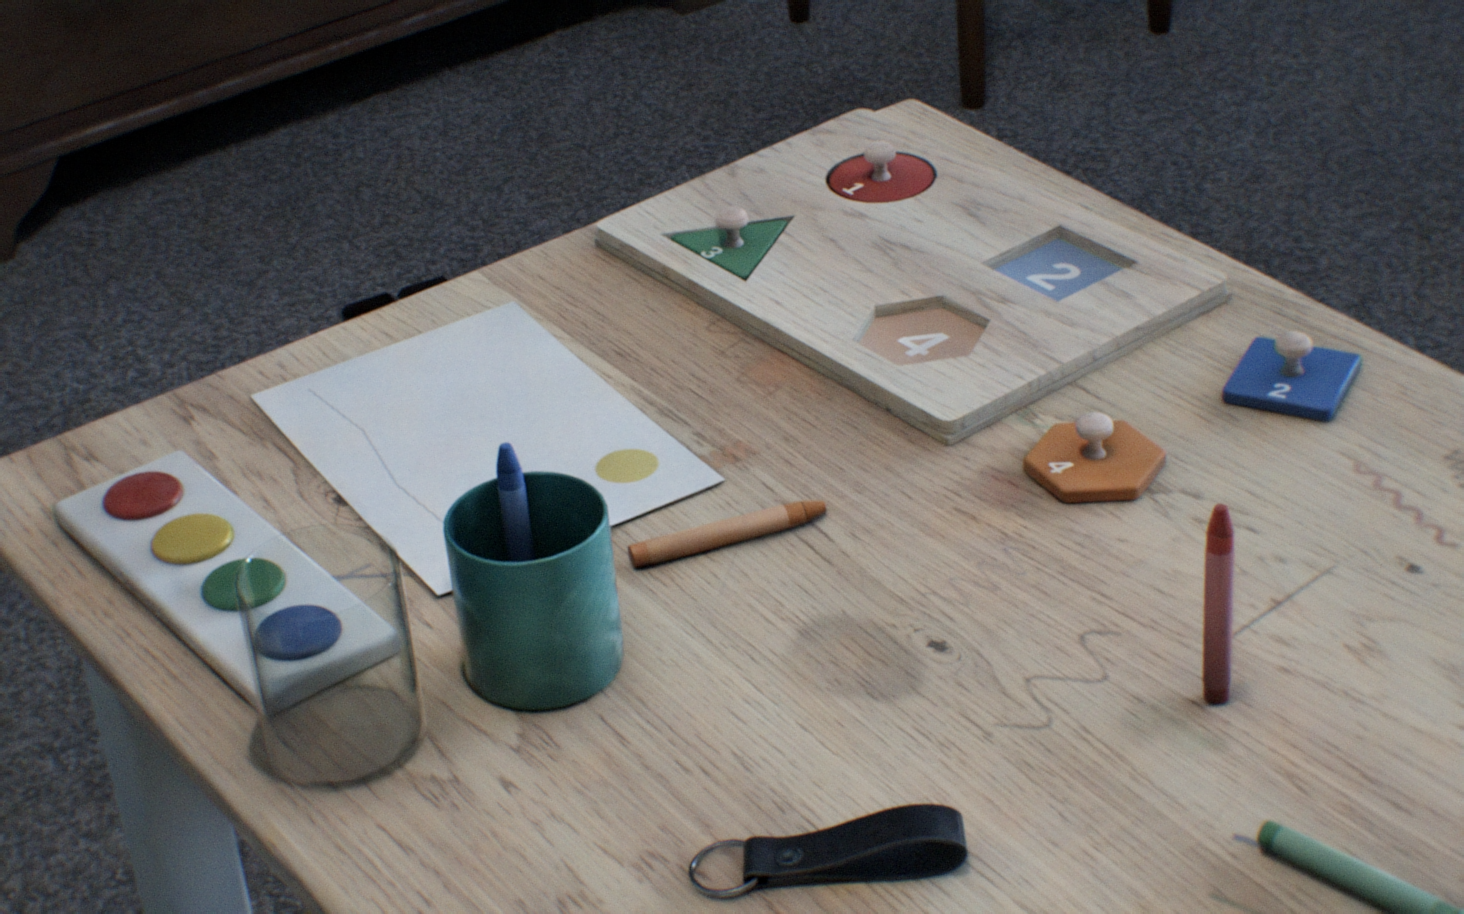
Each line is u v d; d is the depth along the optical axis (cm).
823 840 105.1
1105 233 142.5
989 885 103.8
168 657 120.1
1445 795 106.0
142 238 266.7
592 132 278.4
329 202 270.0
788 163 151.9
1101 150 266.3
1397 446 126.3
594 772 111.2
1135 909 102.1
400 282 255.3
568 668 113.8
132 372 245.3
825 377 135.3
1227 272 140.8
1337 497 123.2
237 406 137.4
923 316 138.4
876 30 293.5
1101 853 104.8
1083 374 133.4
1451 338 232.6
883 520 124.5
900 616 118.4
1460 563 118.4
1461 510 121.7
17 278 261.8
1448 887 101.7
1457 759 107.7
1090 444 125.7
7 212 263.0
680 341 139.3
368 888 106.4
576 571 111.8
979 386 131.0
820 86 283.2
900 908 103.1
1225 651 110.2
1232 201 255.7
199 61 269.1
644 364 137.7
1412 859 103.1
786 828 107.4
